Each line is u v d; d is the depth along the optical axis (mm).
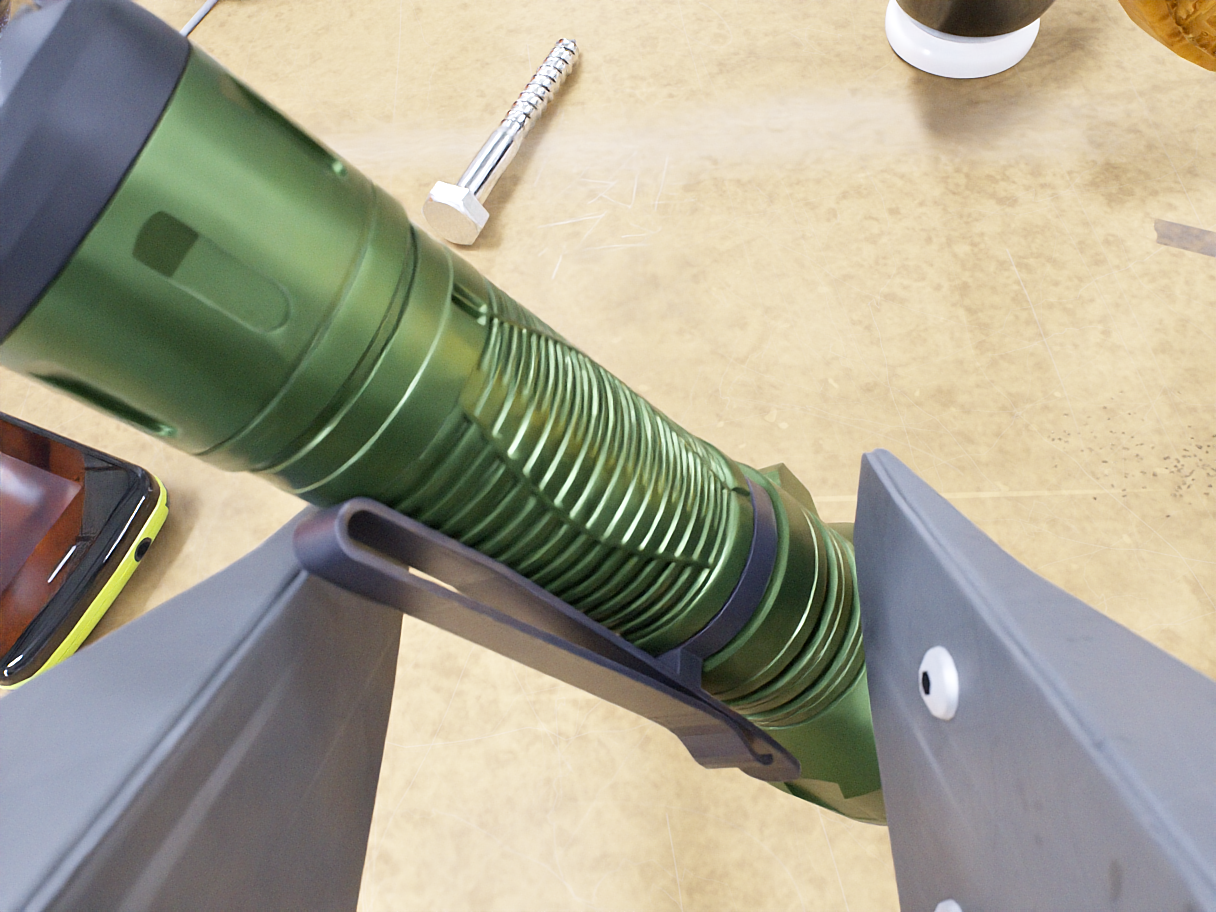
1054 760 61
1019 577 76
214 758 63
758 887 181
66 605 202
